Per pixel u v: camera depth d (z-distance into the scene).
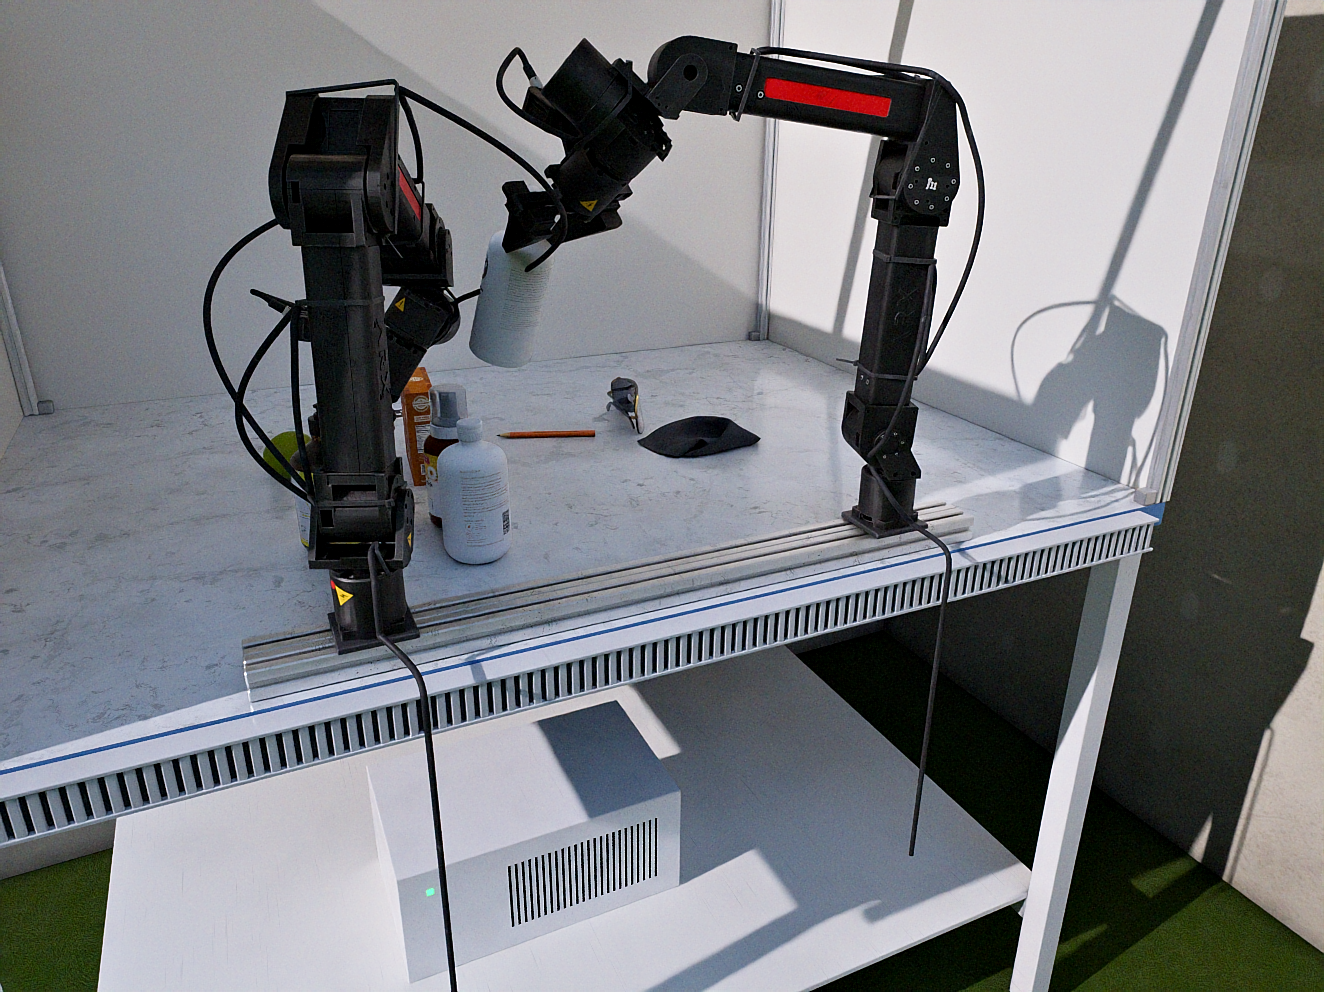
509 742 1.535
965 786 2.081
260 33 1.480
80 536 1.094
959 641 2.410
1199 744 1.836
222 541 1.084
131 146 1.459
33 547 1.066
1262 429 1.625
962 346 1.511
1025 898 1.505
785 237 1.930
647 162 0.876
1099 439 1.297
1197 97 1.101
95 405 1.560
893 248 0.930
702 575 0.951
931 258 0.938
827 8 1.694
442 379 1.733
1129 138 1.187
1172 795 1.911
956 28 1.421
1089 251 1.266
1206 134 1.098
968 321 1.490
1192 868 1.868
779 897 1.483
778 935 1.416
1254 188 1.574
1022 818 1.990
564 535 1.106
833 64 1.702
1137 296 1.210
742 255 1.977
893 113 0.880
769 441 1.425
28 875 1.829
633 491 1.235
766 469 1.314
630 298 1.901
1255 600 1.686
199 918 1.441
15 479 1.256
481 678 0.834
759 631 0.953
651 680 2.039
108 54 1.409
